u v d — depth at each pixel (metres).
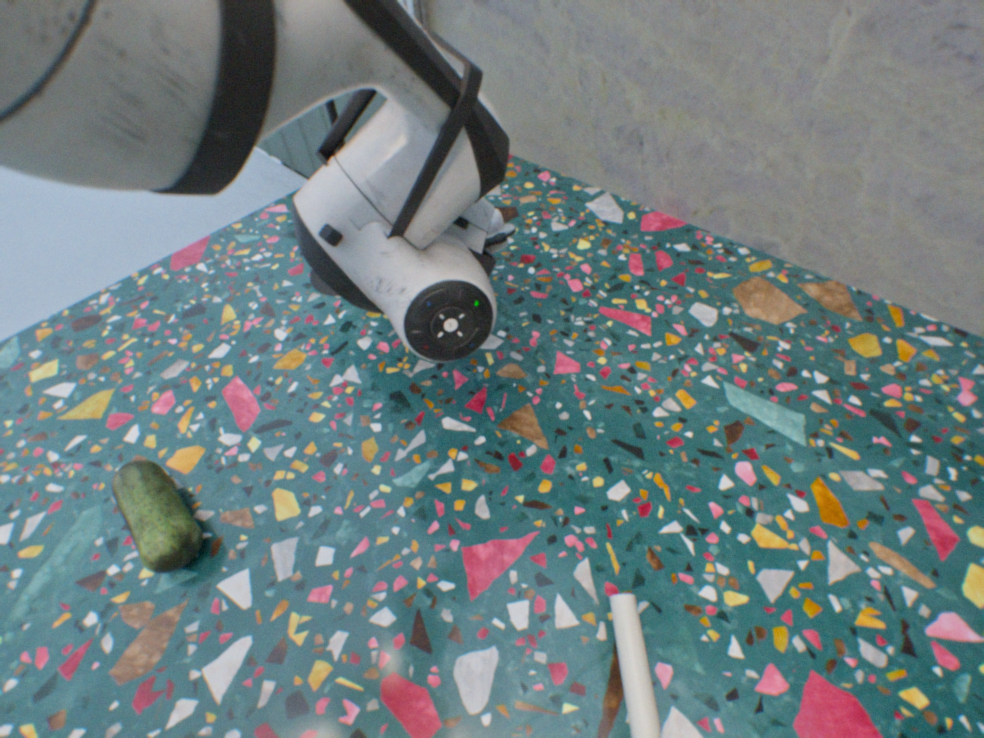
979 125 0.530
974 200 0.571
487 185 0.361
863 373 0.618
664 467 0.544
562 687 0.416
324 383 0.637
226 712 0.412
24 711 0.417
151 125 0.148
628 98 0.771
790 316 0.686
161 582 0.482
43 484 0.556
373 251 0.339
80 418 0.614
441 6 0.901
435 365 0.650
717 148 0.728
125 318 0.729
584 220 0.851
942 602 0.448
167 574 0.487
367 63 0.210
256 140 0.180
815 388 0.606
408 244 0.353
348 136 1.932
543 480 0.539
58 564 0.497
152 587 0.479
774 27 0.596
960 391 0.596
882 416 0.577
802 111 0.629
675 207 0.833
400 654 0.435
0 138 0.129
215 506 0.532
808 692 0.408
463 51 0.929
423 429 0.586
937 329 0.662
